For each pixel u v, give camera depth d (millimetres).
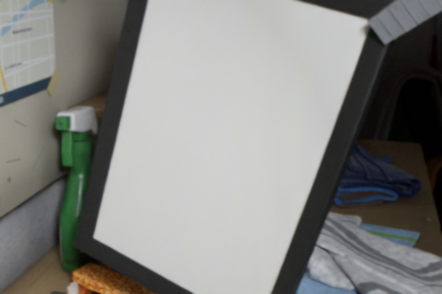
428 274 825
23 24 788
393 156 1329
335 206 1109
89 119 880
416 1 451
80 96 973
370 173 1121
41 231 980
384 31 473
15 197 824
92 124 892
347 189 1119
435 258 857
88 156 888
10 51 768
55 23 870
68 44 914
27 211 930
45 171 893
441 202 2693
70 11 908
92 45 993
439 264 846
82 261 908
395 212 1066
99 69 1029
